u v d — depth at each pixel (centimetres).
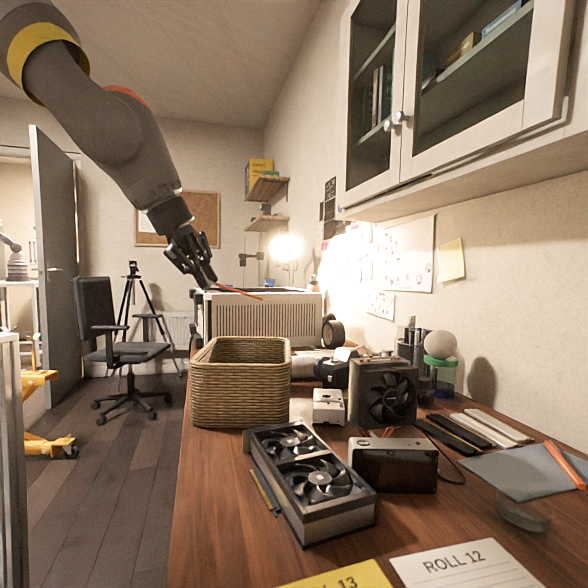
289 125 243.8
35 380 177.8
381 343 123.1
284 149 258.7
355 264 142.6
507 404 72.5
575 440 59.7
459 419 66.9
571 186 59.7
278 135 277.7
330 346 127.2
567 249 60.4
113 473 174.4
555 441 60.3
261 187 267.5
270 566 33.9
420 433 62.3
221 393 62.3
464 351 84.2
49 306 248.9
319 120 183.3
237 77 251.0
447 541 37.5
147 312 333.1
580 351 58.6
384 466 44.7
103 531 136.4
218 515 40.8
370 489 39.7
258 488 45.4
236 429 62.8
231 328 121.9
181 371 345.4
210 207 336.8
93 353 231.3
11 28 49.2
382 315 121.6
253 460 52.2
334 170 163.9
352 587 31.6
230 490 45.4
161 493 159.4
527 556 35.9
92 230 313.9
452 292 88.0
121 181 57.9
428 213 96.9
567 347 60.6
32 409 251.1
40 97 50.8
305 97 206.8
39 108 294.8
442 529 39.2
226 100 285.6
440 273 91.7
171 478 170.9
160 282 333.4
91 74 251.2
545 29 44.5
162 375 334.8
